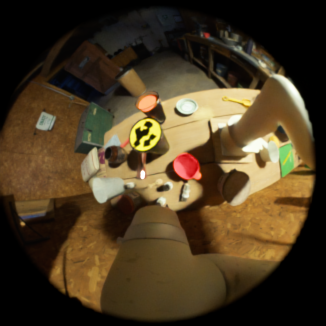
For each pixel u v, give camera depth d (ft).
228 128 0.565
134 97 4.949
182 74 3.569
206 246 0.322
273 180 0.402
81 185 3.842
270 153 0.430
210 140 0.896
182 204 0.991
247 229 0.246
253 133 0.313
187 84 3.460
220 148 0.795
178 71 3.682
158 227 0.207
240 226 0.321
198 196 0.921
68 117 3.111
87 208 1.379
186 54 2.610
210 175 0.882
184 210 0.973
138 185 1.259
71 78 5.807
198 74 3.120
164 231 0.192
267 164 0.490
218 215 0.623
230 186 0.565
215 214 0.665
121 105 5.448
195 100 0.967
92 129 3.707
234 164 0.755
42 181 1.516
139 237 0.170
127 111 5.061
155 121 0.627
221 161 0.786
